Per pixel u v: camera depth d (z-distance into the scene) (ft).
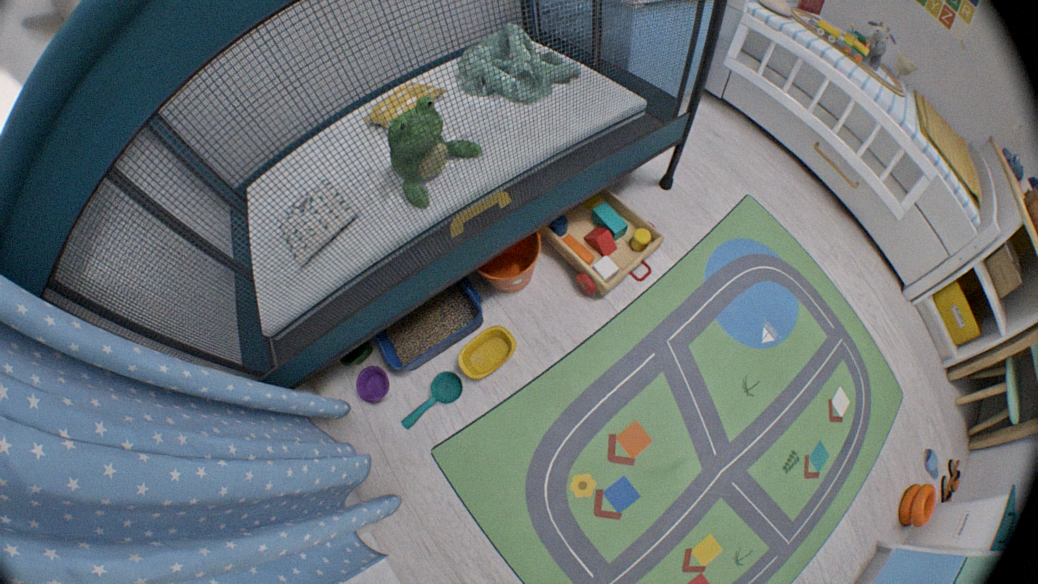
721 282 2.061
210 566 0.395
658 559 1.384
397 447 1.989
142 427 0.508
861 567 0.722
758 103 2.405
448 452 1.915
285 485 0.947
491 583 1.507
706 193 2.415
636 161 1.894
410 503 1.812
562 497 1.688
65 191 0.306
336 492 1.365
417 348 2.256
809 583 0.908
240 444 0.881
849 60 1.314
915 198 1.059
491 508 1.722
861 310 1.671
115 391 0.552
